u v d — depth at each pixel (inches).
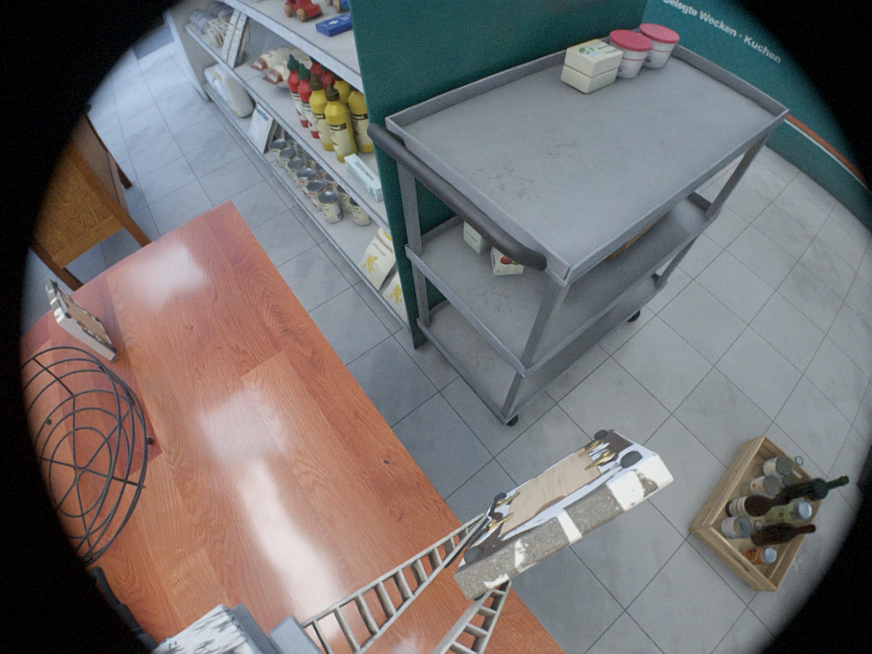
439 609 14.50
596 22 31.69
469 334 49.18
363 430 18.03
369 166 44.83
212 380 19.14
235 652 4.37
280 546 15.50
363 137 44.04
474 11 23.97
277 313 21.14
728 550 43.09
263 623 14.00
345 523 16.04
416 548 15.62
